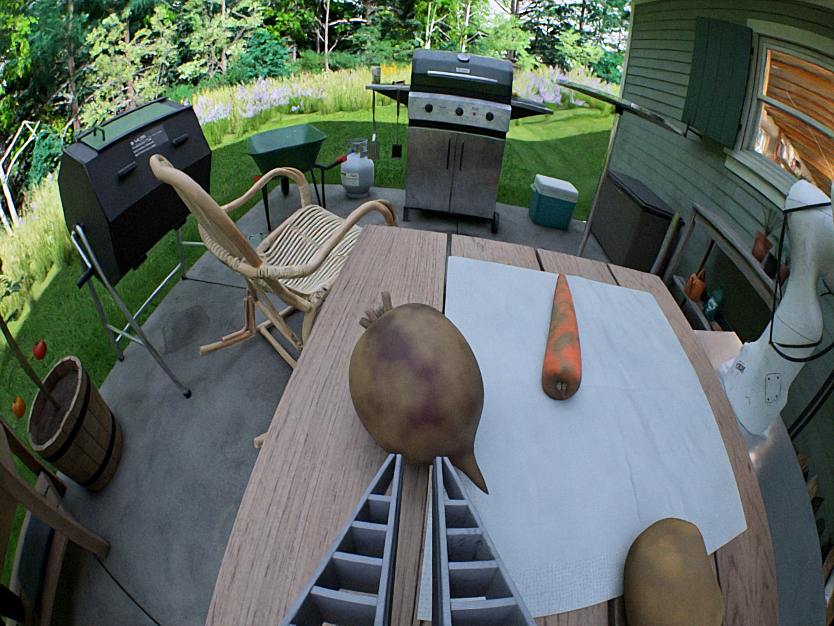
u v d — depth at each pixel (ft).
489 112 5.329
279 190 8.635
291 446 0.535
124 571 1.303
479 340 0.781
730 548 0.270
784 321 0.642
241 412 3.293
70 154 1.336
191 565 1.781
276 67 27.455
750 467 0.402
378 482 0.300
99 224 1.849
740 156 3.006
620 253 6.261
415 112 5.534
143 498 2.075
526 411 0.624
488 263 1.057
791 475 0.483
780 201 2.103
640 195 5.609
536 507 0.468
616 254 6.453
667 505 0.417
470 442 0.456
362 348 0.478
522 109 5.390
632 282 1.068
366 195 8.314
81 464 1.529
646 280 1.095
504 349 0.761
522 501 0.479
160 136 2.470
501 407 0.631
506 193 9.414
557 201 7.294
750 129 2.619
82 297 4.369
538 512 0.461
